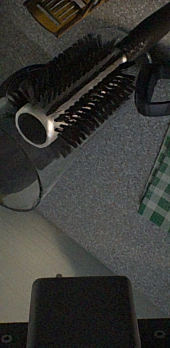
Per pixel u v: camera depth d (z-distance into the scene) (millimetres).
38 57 789
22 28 775
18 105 479
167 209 799
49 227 1025
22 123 465
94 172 857
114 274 1003
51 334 168
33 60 798
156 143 749
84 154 847
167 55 661
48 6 618
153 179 779
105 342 165
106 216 901
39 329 170
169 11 571
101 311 177
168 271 887
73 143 458
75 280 191
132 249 909
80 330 169
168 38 647
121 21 672
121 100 515
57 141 476
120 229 898
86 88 479
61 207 959
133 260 924
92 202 901
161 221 814
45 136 456
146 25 549
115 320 173
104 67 478
